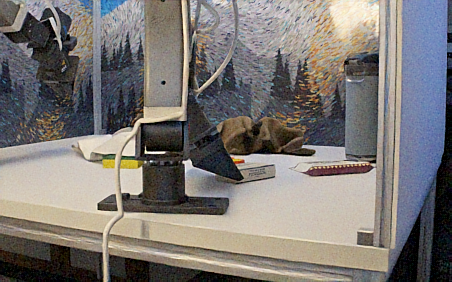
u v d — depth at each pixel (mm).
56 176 1097
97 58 1886
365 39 1527
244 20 1671
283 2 1615
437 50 1110
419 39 775
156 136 815
